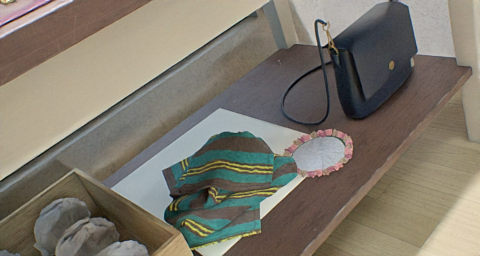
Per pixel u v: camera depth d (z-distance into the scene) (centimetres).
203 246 87.5
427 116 98.4
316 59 136.3
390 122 100.4
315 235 81.1
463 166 114.2
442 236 99.7
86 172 127.8
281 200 91.3
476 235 97.2
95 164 129.0
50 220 92.2
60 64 47.1
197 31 57.1
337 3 170.9
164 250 72.6
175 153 118.6
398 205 110.7
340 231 109.9
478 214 101.3
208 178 96.7
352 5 166.7
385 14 102.3
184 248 75.1
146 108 136.3
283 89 127.9
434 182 113.0
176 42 55.4
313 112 113.5
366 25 100.5
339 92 102.7
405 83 110.9
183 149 118.9
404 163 121.8
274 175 96.8
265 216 89.1
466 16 101.5
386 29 100.3
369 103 102.5
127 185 113.6
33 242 99.2
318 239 81.1
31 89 45.7
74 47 47.7
